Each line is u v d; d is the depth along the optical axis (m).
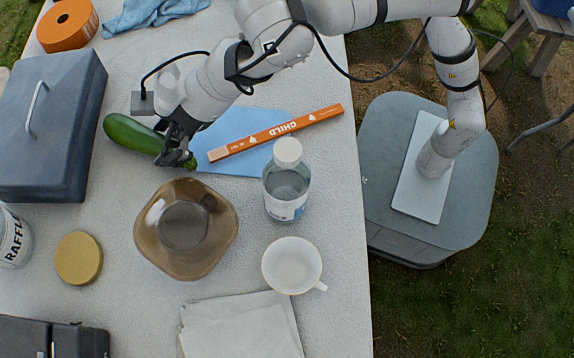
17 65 0.651
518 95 1.659
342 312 0.602
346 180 0.682
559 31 1.262
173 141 0.616
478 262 1.379
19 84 0.634
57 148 0.587
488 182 1.173
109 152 0.687
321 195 0.671
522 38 1.463
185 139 0.585
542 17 1.281
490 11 1.875
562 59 1.791
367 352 0.579
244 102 0.732
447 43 0.673
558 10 1.248
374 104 1.257
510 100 1.655
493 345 1.262
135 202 0.655
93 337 0.502
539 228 1.433
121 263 0.616
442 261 1.355
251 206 0.660
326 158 0.696
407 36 1.756
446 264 1.370
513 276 1.360
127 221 0.642
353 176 0.685
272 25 0.420
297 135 0.710
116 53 0.771
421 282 1.350
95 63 0.677
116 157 0.684
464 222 1.123
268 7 0.419
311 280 0.581
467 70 0.709
